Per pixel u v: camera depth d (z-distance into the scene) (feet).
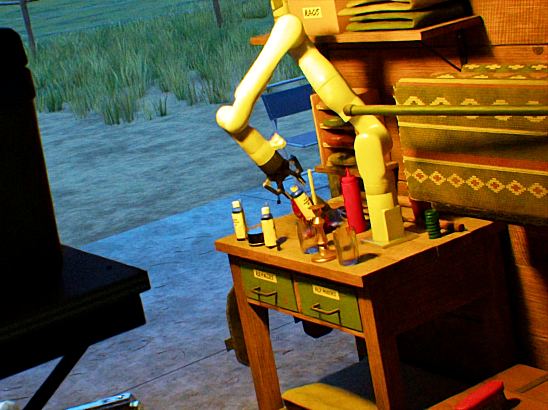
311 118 36.347
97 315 3.556
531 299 11.794
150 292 21.598
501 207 9.861
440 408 11.123
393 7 11.191
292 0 12.540
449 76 10.720
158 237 25.467
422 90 10.348
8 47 3.513
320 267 11.342
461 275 11.594
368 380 13.189
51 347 3.483
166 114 42.832
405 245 11.470
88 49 71.217
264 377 13.238
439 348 13.293
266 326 13.191
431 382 12.801
